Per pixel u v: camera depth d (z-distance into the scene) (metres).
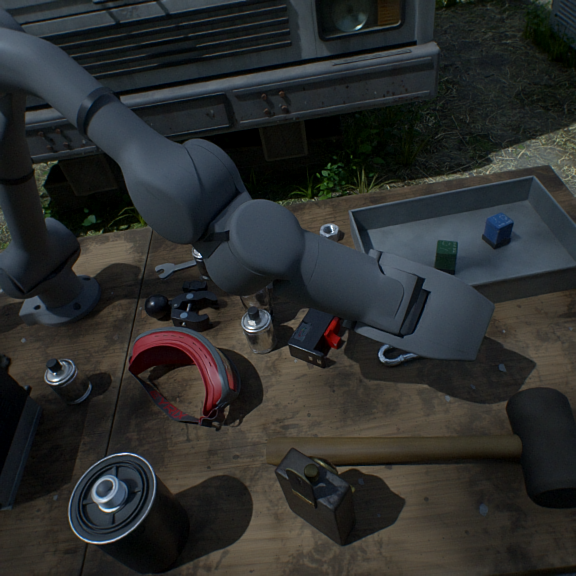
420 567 0.465
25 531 0.543
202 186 0.379
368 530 0.494
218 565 0.491
